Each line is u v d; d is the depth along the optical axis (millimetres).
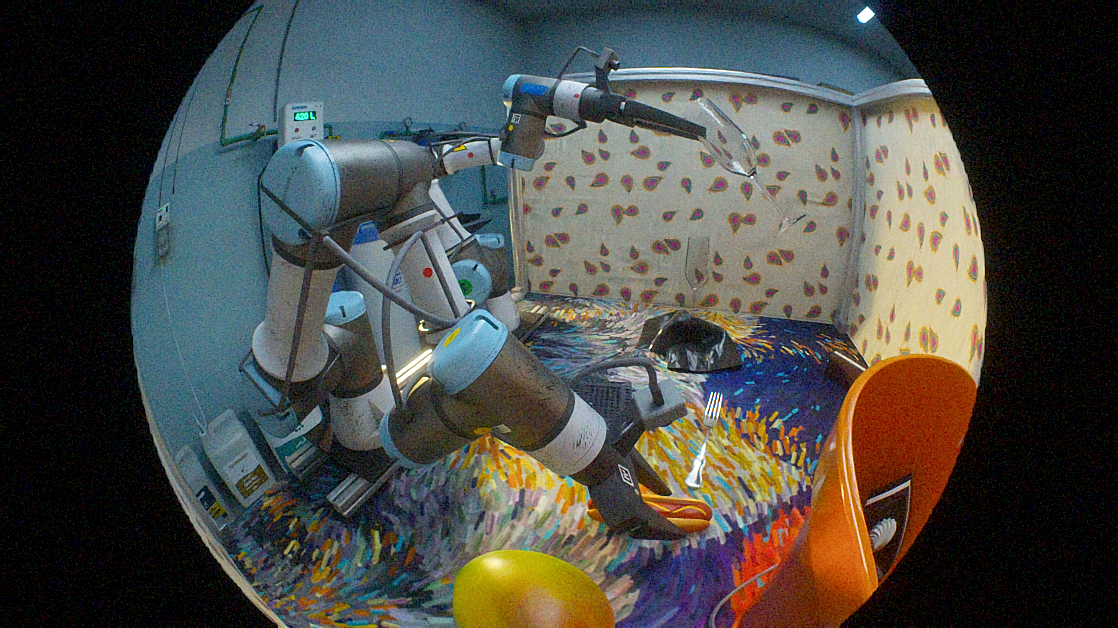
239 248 1107
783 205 749
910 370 153
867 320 615
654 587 272
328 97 1388
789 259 789
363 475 380
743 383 601
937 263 308
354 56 1442
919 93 181
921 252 369
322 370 306
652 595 263
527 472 446
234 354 1111
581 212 959
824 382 562
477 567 226
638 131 821
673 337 721
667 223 884
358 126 1646
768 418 500
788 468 393
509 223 3479
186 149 621
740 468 414
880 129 459
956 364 118
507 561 229
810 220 731
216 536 170
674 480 414
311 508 342
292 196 180
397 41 1698
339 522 333
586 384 632
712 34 2488
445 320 269
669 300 958
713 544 311
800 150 679
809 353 669
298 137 1029
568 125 878
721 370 649
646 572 292
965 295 200
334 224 209
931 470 119
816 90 579
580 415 256
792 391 556
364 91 1607
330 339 360
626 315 919
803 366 626
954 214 216
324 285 251
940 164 227
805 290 797
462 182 2681
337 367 360
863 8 670
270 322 244
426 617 233
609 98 420
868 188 592
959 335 218
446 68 2213
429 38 1951
